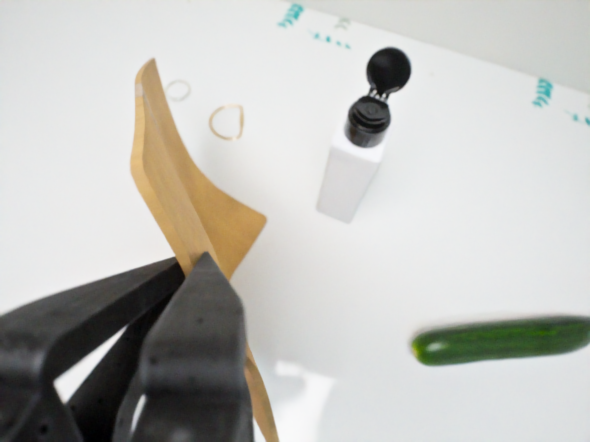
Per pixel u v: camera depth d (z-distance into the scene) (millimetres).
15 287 370
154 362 68
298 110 462
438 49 511
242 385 67
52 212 402
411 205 419
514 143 455
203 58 489
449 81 489
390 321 370
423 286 385
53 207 404
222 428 63
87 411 97
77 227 396
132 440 61
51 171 420
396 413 339
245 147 440
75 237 392
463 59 506
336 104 468
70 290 96
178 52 492
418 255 397
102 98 460
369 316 371
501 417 340
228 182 422
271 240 398
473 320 373
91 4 522
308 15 527
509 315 376
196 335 73
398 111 467
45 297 90
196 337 72
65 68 477
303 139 447
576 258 401
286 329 364
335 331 365
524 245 405
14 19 508
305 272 386
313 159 437
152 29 506
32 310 83
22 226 394
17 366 68
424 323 370
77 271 378
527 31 449
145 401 68
